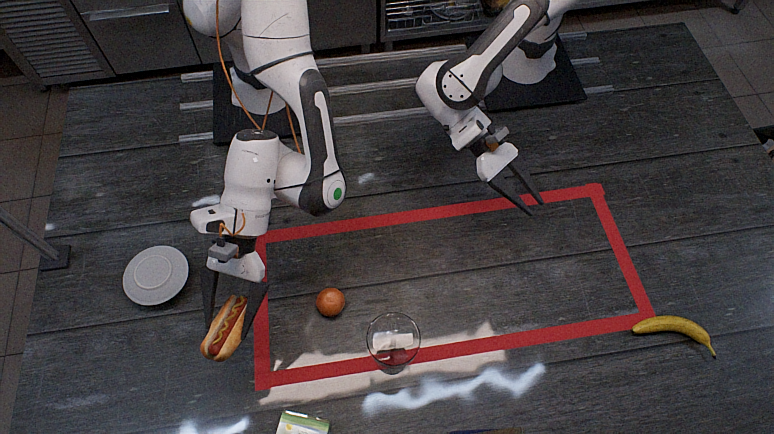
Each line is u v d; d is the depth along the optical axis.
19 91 2.425
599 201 1.335
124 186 1.338
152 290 1.142
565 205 1.328
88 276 1.216
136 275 1.155
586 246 1.272
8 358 1.825
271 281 1.216
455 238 1.278
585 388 1.107
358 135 1.429
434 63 1.095
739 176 1.379
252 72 0.860
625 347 1.151
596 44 1.614
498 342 1.152
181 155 1.388
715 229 1.300
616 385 1.111
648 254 1.263
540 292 1.212
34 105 2.385
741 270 1.246
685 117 1.476
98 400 1.082
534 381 1.112
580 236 1.285
